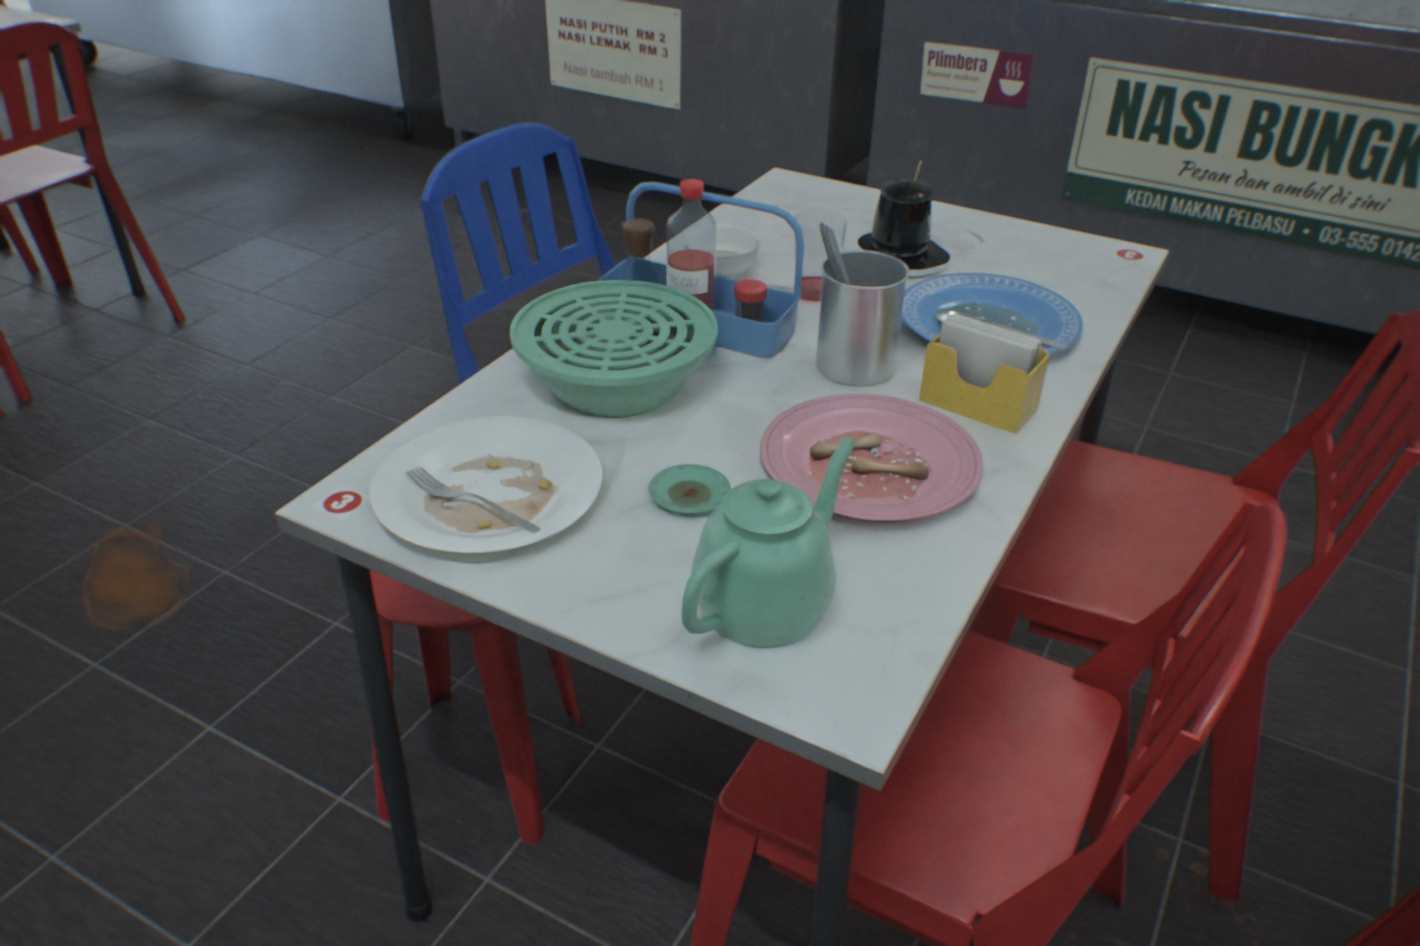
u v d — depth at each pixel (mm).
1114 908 1674
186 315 3150
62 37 2617
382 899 1670
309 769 1865
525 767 1675
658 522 1202
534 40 3722
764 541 997
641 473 1274
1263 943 1631
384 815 1776
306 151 4215
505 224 2019
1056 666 1468
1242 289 3007
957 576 1136
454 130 4131
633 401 1333
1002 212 3228
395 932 1627
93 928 1626
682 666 1029
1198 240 2999
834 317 1393
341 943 1612
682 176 3705
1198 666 1099
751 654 1042
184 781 1841
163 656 2072
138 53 5233
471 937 1622
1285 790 1856
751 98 3438
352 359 2962
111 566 2272
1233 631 1025
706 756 1898
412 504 1206
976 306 1612
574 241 3588
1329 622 2187
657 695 2009
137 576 2248
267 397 2804
